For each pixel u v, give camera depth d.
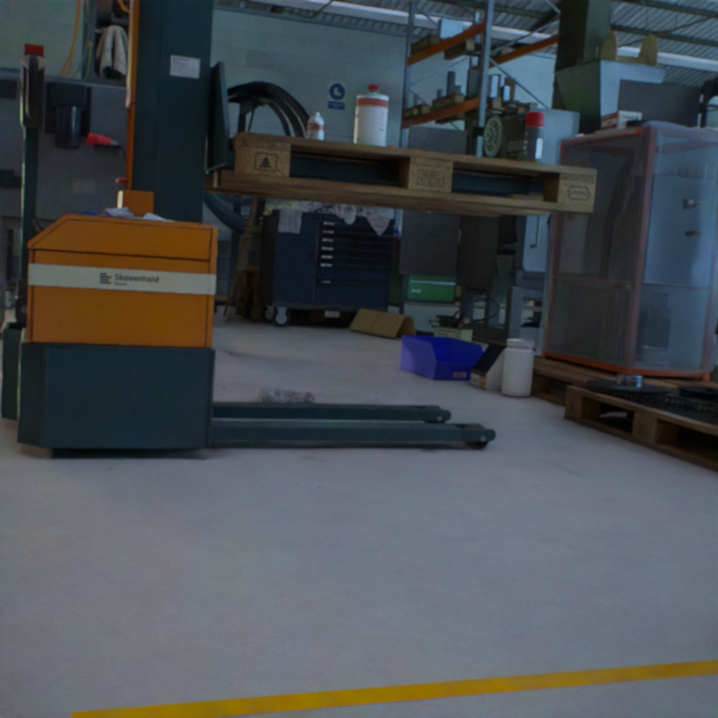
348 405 3.698
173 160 3.094
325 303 8.252
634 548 2.303
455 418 4.037
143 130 3.058
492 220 8.063
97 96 4.951
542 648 1.658
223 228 14.258
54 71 13.272
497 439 3.618
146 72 3.039
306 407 3.581
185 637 1.599
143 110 3.051
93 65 4.950
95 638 1.571
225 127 2.948
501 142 7.951
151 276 2.822
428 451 3.299
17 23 13.053
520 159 7.710
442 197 3.055
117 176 5.029
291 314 9.453
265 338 7.056
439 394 4.731
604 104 7.604
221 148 2.983
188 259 2.853
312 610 1.759
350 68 14.561
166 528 2.201
